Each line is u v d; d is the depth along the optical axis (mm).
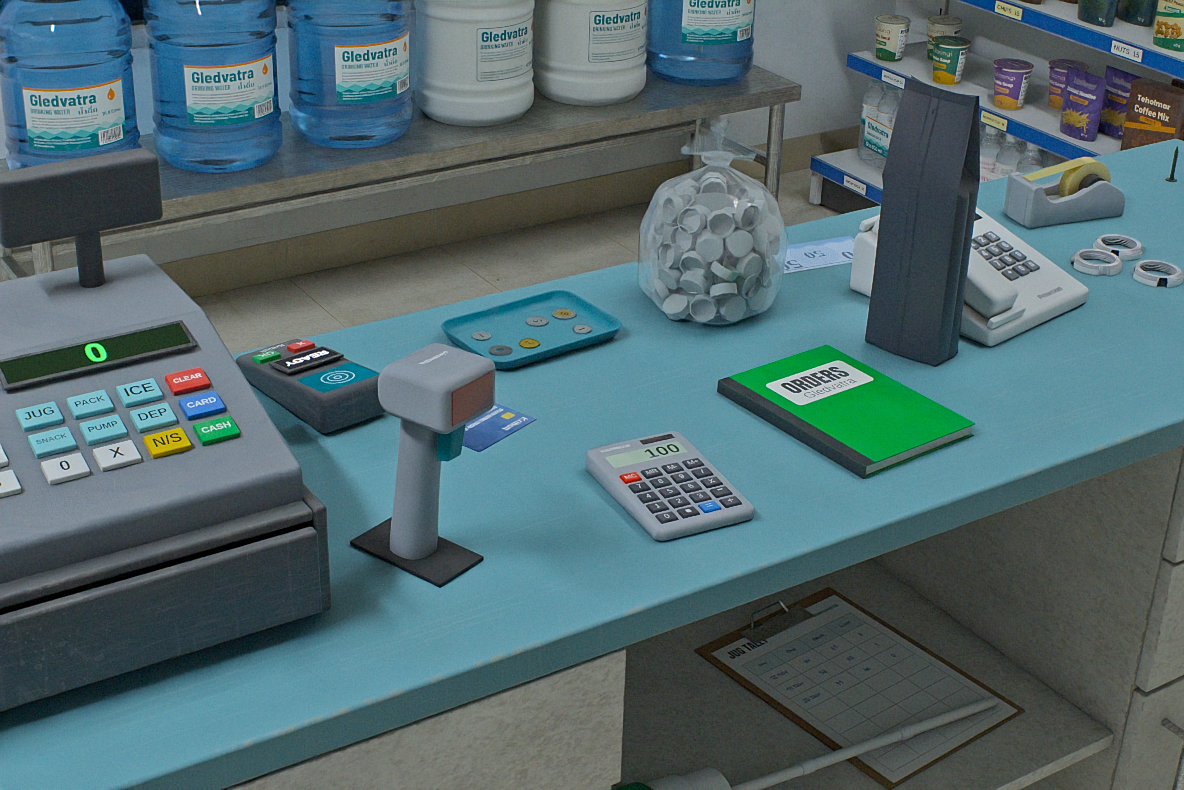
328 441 1668
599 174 4597
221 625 1338
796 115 4888
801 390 1761
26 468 1304
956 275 1806
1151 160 2449
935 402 1746
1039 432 1727
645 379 1803
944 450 1689
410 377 1379
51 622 1254
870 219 1983
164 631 1311
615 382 1795
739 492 1581
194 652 1365
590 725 1465
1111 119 4050
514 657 1382
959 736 1982
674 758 1942
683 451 1635
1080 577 1991
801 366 1808
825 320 1943
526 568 1485
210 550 1429
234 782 1277
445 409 1369
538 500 1584
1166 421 1755
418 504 1457
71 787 1220
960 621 2190
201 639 1333
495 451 1661
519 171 4454
